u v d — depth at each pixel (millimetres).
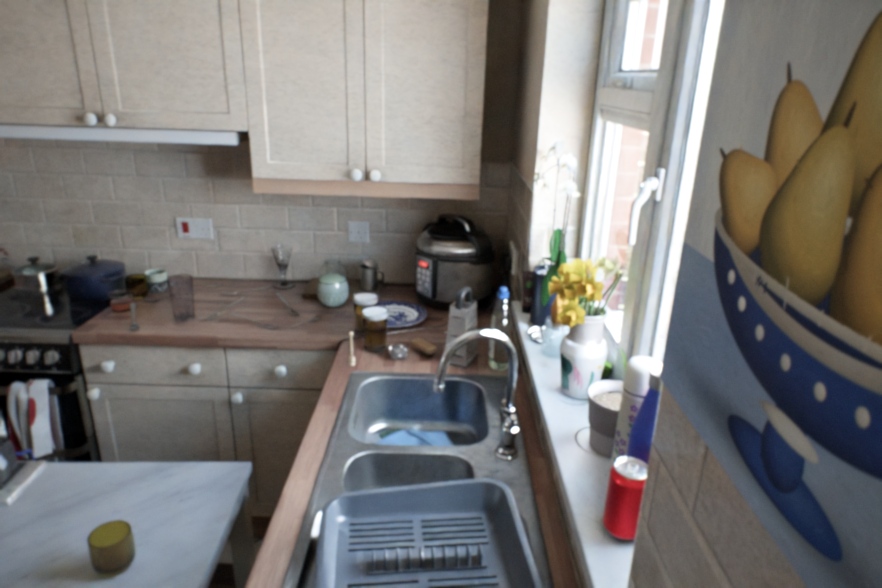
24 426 2004
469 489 1221
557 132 1736
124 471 1501
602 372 1453
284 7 1925
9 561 1220
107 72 1990
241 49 1964
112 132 2088
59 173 2417
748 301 492
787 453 431
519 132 2194
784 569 451
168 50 1971
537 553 1136
